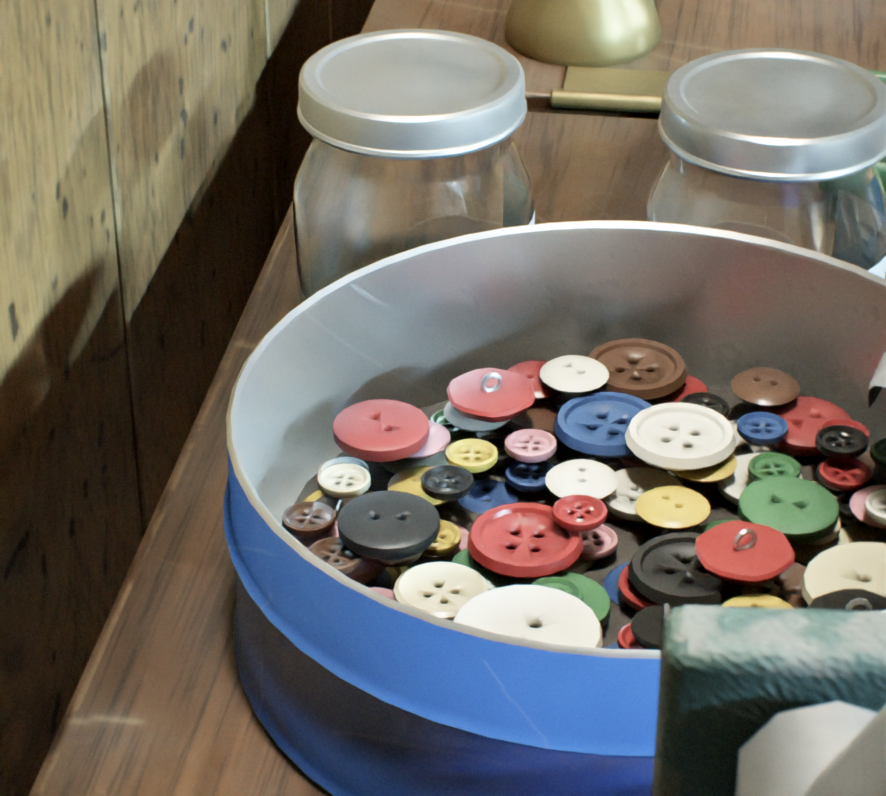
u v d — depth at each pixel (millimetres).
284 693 423
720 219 615
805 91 524
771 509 453
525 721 385
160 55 598
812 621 191
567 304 513
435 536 443
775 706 190
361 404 480
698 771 194
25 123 491
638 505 459
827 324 496
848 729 183
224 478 510
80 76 528
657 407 479
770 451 488
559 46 694
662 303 512
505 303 510
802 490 459
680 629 191
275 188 758
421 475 474
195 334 660
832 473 468
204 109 650
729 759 193
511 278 507
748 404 507
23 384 503
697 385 504
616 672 375
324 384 489
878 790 168
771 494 457
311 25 797
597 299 513
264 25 721
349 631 396
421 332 504
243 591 433
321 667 407
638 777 387
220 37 663
